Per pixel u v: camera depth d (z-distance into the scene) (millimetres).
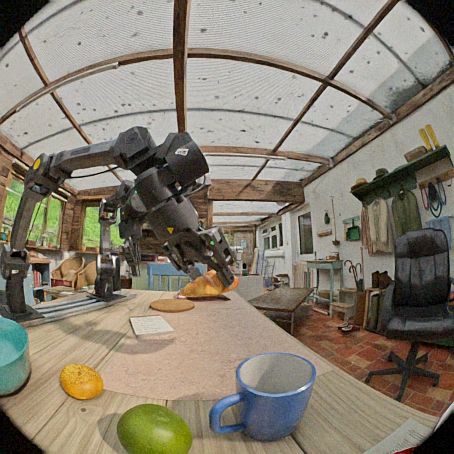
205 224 3202
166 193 243
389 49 434
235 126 1861
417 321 474
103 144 245
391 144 1407
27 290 1120
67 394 94
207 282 274
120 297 644
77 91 857
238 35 728
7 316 148
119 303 632
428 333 370
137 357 265
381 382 566
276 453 67
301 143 2209
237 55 853
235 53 855
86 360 199
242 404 112
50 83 577
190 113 1578
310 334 1722
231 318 556
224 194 3288
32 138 1051
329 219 2779
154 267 1125
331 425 88
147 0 305
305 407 101
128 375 199
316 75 977
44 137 1163
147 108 1388
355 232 2168
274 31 668
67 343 226
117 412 108
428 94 565
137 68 892
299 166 2927
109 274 641
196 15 527
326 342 1444
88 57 585
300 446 71
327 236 2865
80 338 270
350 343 1281
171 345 343
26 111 660
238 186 3363
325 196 2910
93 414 85
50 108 850
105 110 1236
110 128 1519
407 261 854
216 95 1365
